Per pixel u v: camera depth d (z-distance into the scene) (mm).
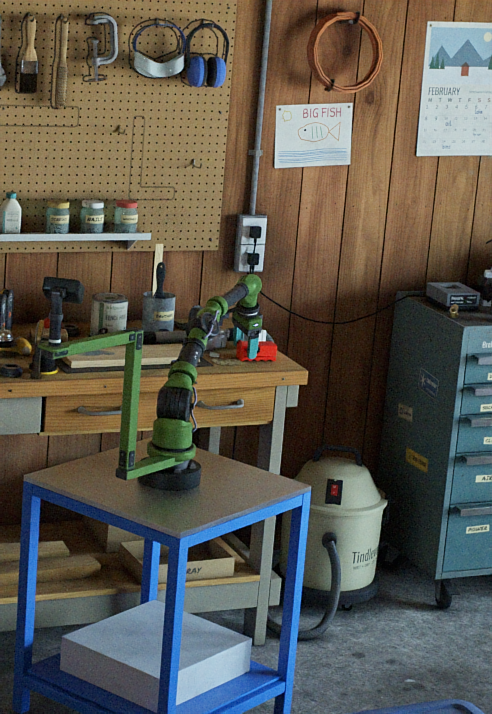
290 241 6033
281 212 5991
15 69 5485
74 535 5857
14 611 5365
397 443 6244
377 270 6192
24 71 5457
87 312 5820
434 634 5920
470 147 6199
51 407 5231
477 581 6390
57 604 5414
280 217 5994
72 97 5579
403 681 5562
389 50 5984
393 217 6160
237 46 5773
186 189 5809
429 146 6136
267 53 5799
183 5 5637
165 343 5642
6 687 5313
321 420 6267
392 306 6253
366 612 6049
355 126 6012
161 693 4758
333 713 5318
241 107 5835
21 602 5037
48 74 5530
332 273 6128
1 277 5676
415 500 6142
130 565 5590
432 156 6154
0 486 5867
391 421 6279
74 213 5683
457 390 5869
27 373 5213
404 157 6114
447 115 6132
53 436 5892
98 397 5280
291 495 4983
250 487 4998
